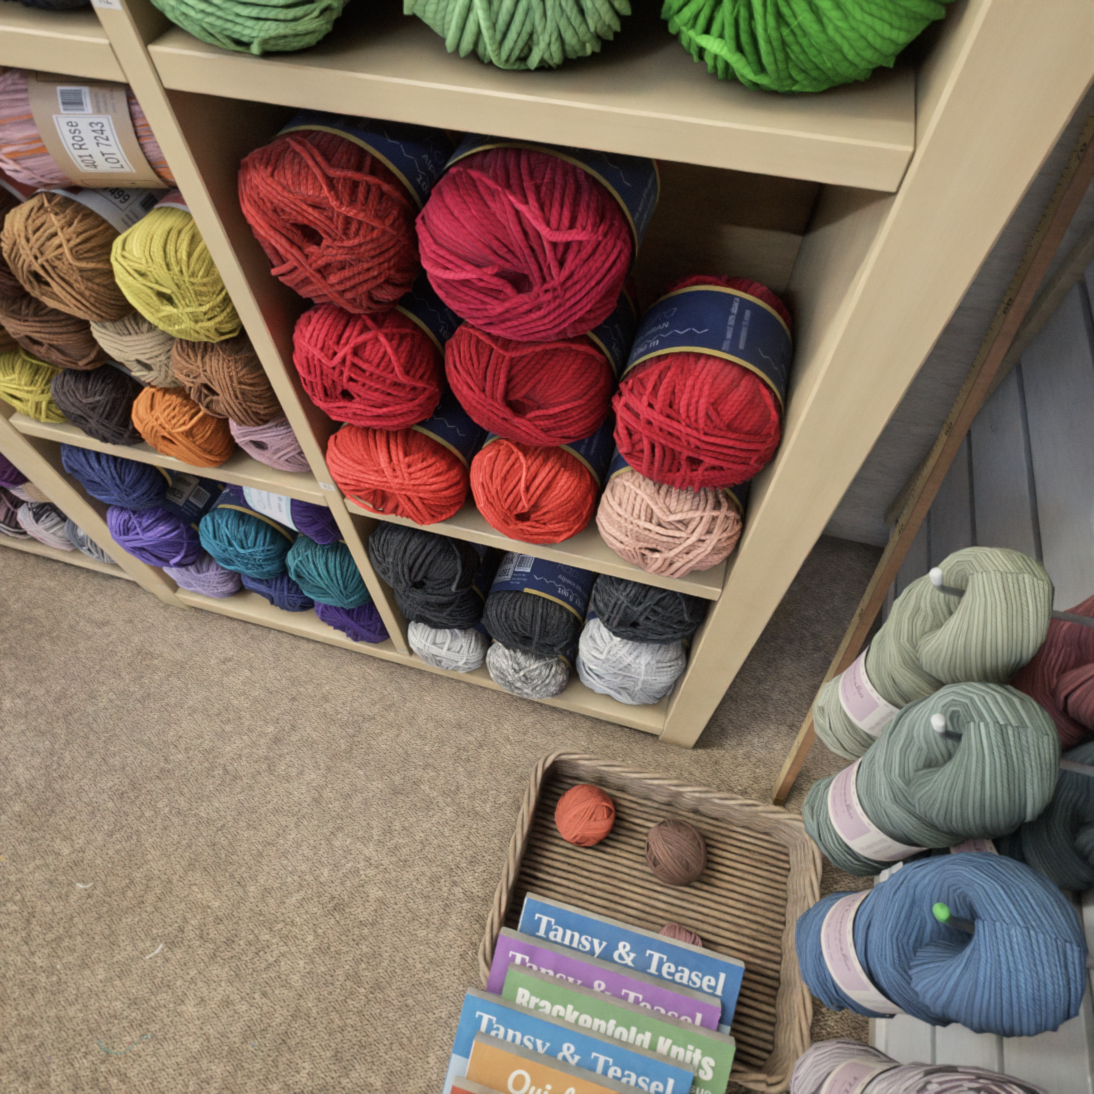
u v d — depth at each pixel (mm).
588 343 438
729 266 633
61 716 922
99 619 999
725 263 632
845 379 353
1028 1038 459
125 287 442
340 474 539
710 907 789
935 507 836
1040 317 670
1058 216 471
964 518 748
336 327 439
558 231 335
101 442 633
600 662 722
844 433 382
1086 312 610
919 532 868
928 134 254
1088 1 213
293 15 276
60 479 743
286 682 944
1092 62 224
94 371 589
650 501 490
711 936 772
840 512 1014
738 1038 722
